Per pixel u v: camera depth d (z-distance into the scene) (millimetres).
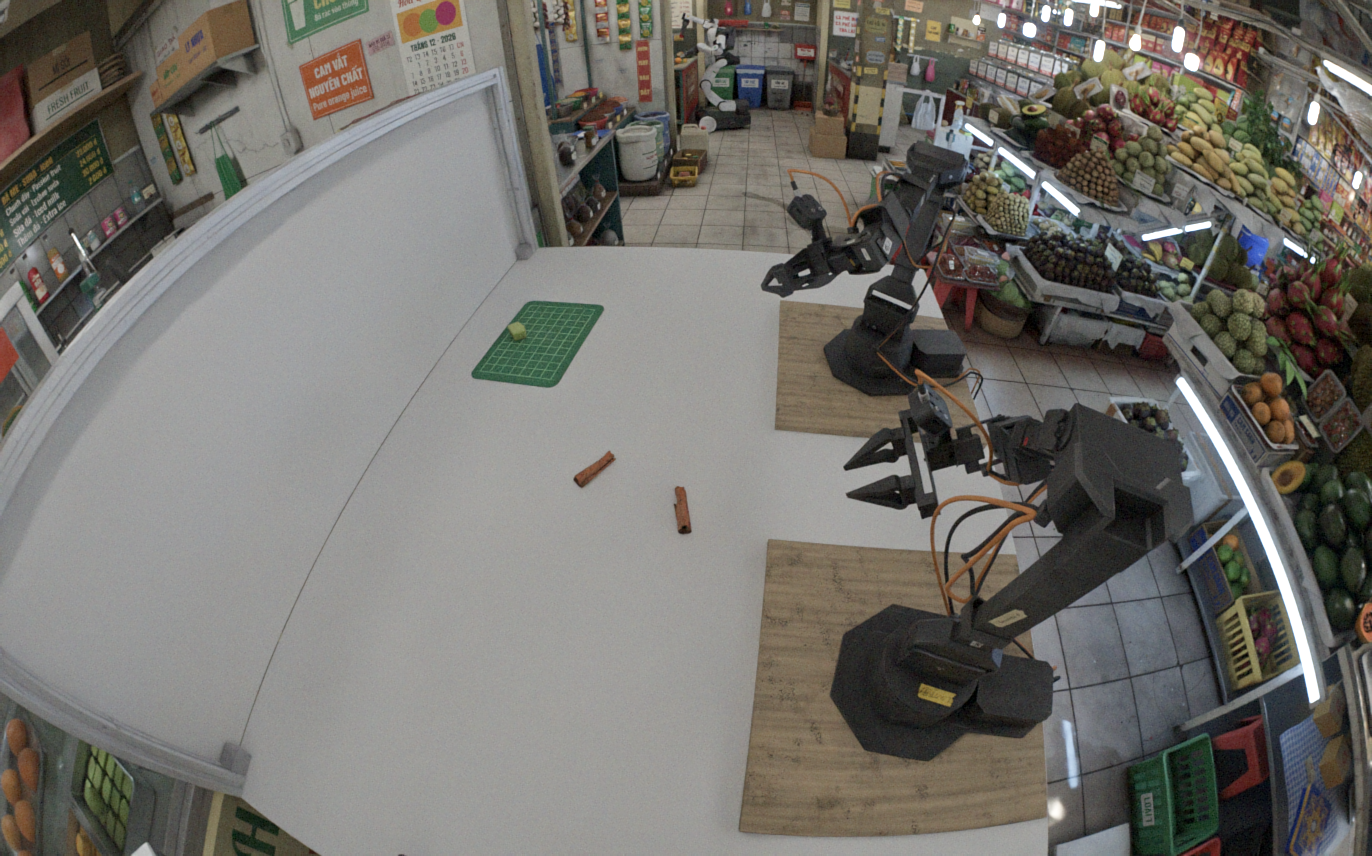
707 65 5968
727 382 958
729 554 712
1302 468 710
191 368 425
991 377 2180
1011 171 2791
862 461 637
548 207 1710
